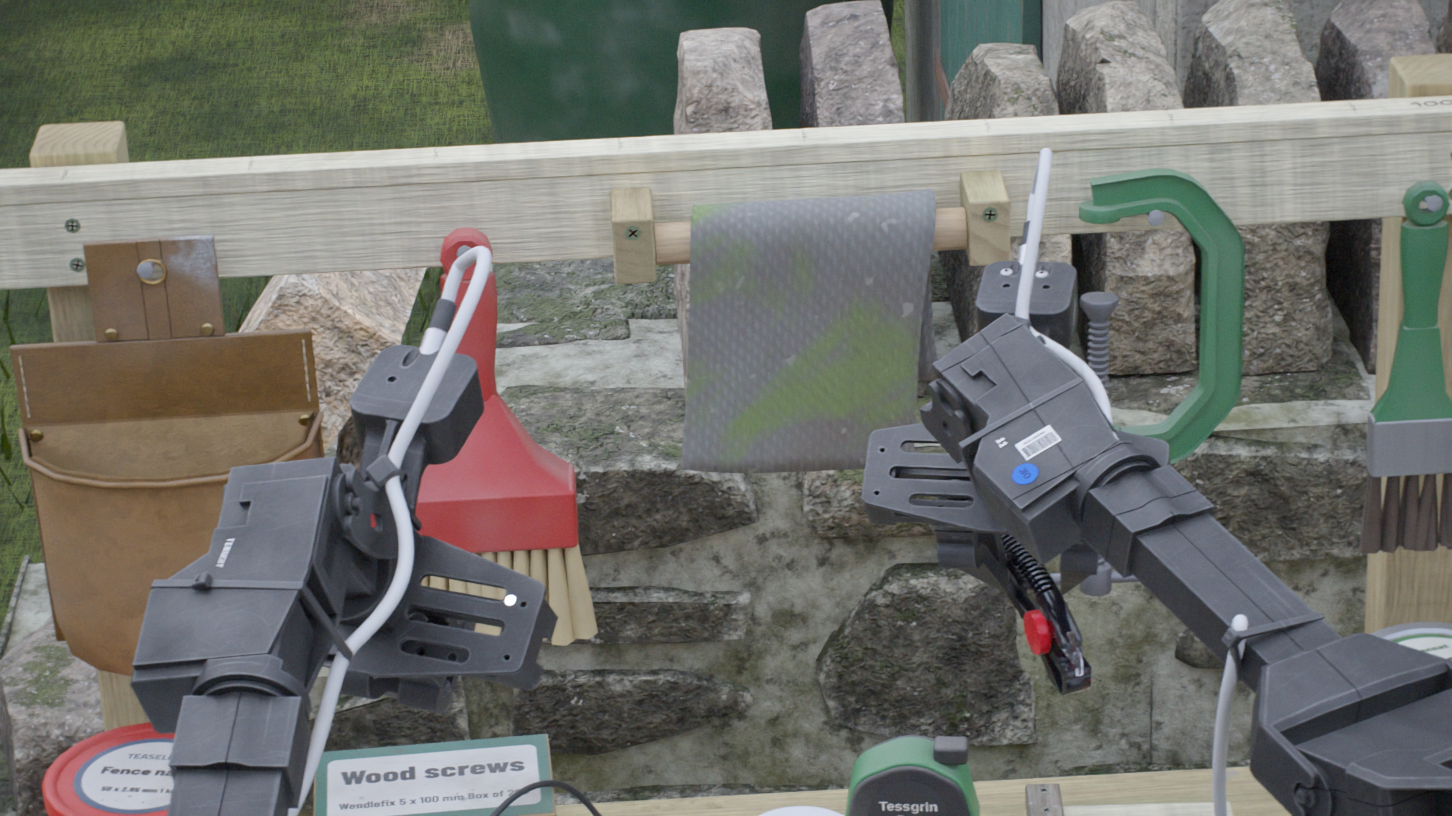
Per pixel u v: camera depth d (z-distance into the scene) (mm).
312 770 1376
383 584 1472
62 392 1934
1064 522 1585
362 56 5514
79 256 1910
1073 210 1925
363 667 1497
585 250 1922
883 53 2287
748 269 1879
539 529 1940
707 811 2103
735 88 2276
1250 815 2076
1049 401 1607
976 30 3785
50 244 1906
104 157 1913
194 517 1912
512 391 2341
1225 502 2247
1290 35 2316
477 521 1936
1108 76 2274
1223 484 2241
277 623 1349
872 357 1906
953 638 2274
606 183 1906
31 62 5548
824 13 2348
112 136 1929
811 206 1875
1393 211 1934
